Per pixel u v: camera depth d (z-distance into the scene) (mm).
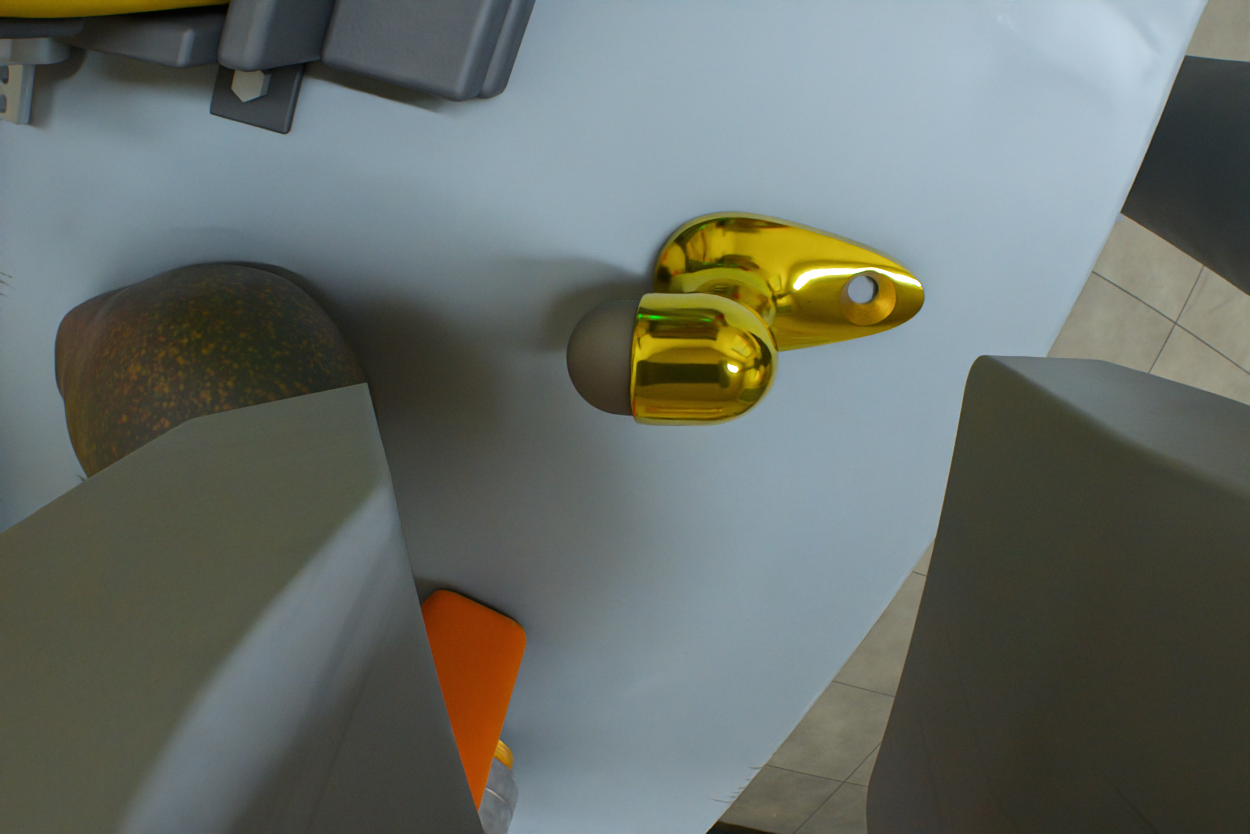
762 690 228
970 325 170
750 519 199
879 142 153
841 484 192
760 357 124
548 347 182
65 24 80
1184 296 1019
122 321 133
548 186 165
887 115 150
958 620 60
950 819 54
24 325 194
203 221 174
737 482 194
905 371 176
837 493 193
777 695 229
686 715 236
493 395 189
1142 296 1030
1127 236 992
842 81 148
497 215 169
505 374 186
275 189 169
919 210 159
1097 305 1048
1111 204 152
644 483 197
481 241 172
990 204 156
